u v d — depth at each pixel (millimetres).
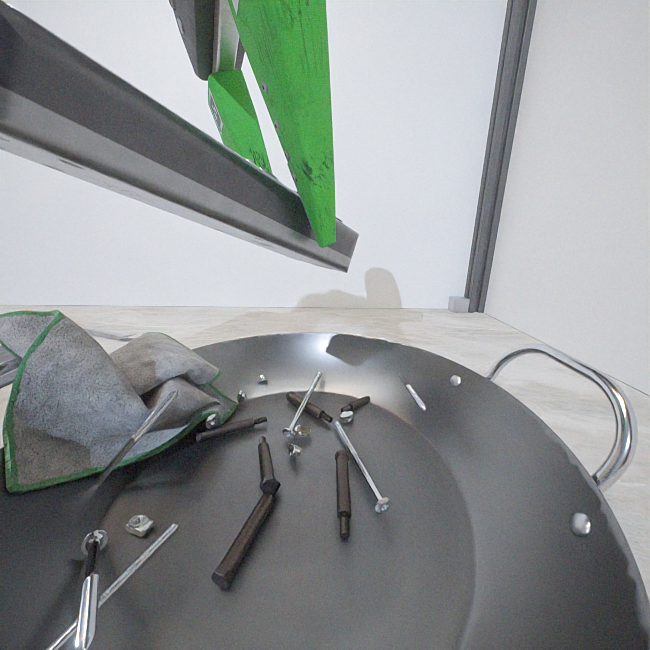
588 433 274
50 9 593
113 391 191
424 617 137
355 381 331
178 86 627
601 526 125
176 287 762
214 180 87
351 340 349
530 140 552
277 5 71
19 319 198
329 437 259
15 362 191
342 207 691
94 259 746
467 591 147
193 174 82
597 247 408
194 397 236
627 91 368
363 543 170
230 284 755
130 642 130
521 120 580
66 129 61
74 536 170
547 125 508
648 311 341
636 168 356
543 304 513
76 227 723
